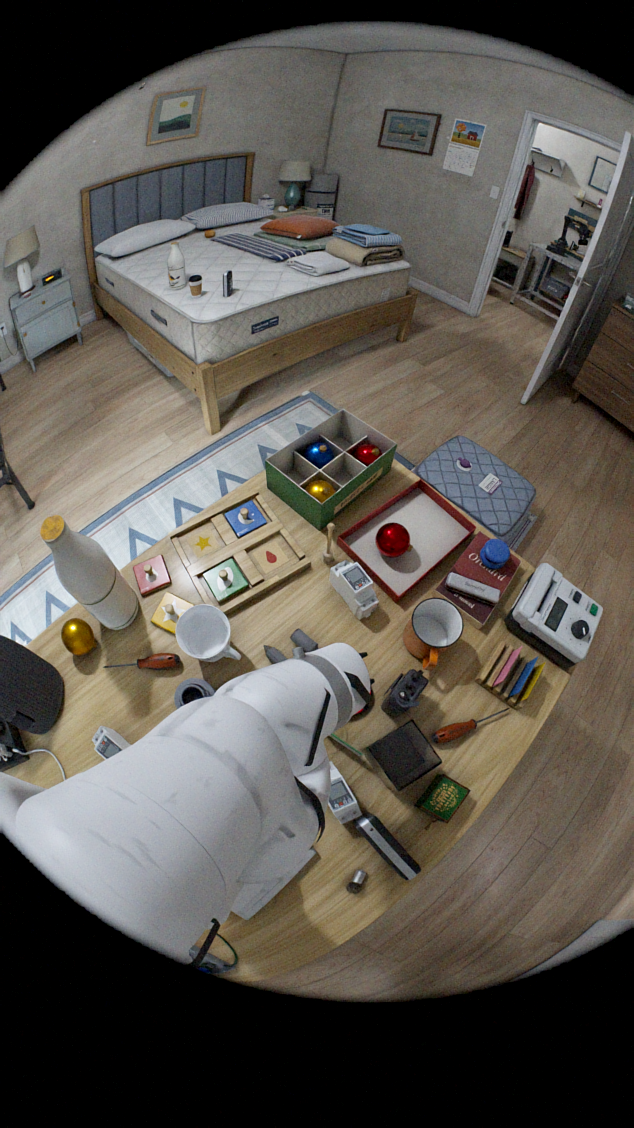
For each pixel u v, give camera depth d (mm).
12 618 1110
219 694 260
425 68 1632
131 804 86
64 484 1553
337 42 1286
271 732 198
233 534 708
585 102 1185
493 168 2168
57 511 1460
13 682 370
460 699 603
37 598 1200
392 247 2056
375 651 636
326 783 252
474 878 879
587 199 2887
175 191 2175
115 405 1921
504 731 574
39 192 1179
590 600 671
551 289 3726
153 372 2136
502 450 2135
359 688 332
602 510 1995
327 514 741
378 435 836
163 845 78
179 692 504
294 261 1875
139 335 1940
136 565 638
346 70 1949
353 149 2725
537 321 3515
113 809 79
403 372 2442
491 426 2250
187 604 617
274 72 1637
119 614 539
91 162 1369
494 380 2581
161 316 1658
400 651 642
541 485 2021
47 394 1916
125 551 1421
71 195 1488
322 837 438
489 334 3047
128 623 571
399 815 474
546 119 1551
